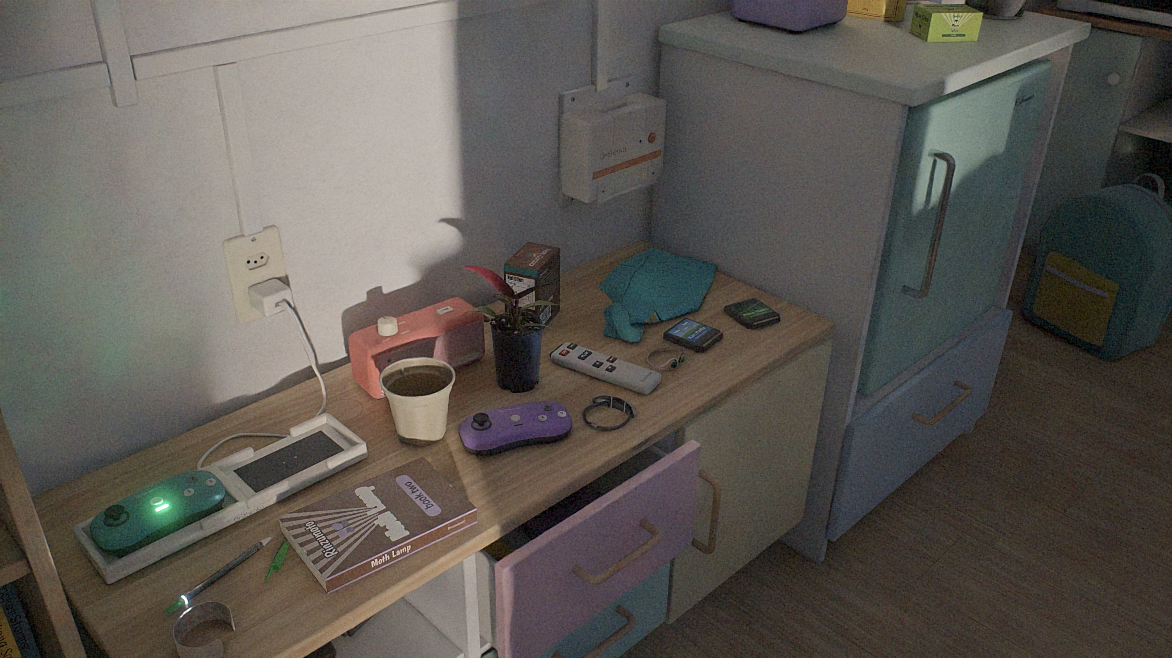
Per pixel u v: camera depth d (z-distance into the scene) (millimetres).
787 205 1540
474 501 1143
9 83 967
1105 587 1719
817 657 1579
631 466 1371
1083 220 2336
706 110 1593
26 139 1012
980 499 1926
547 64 1488
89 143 1059
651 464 1337
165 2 1060
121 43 1028
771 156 1530
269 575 1030
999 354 1992
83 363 1146
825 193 1481
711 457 1393
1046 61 1660
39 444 1145
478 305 1577
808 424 1583
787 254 1574
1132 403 2225
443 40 1337
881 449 1717
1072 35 1630
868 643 1605
